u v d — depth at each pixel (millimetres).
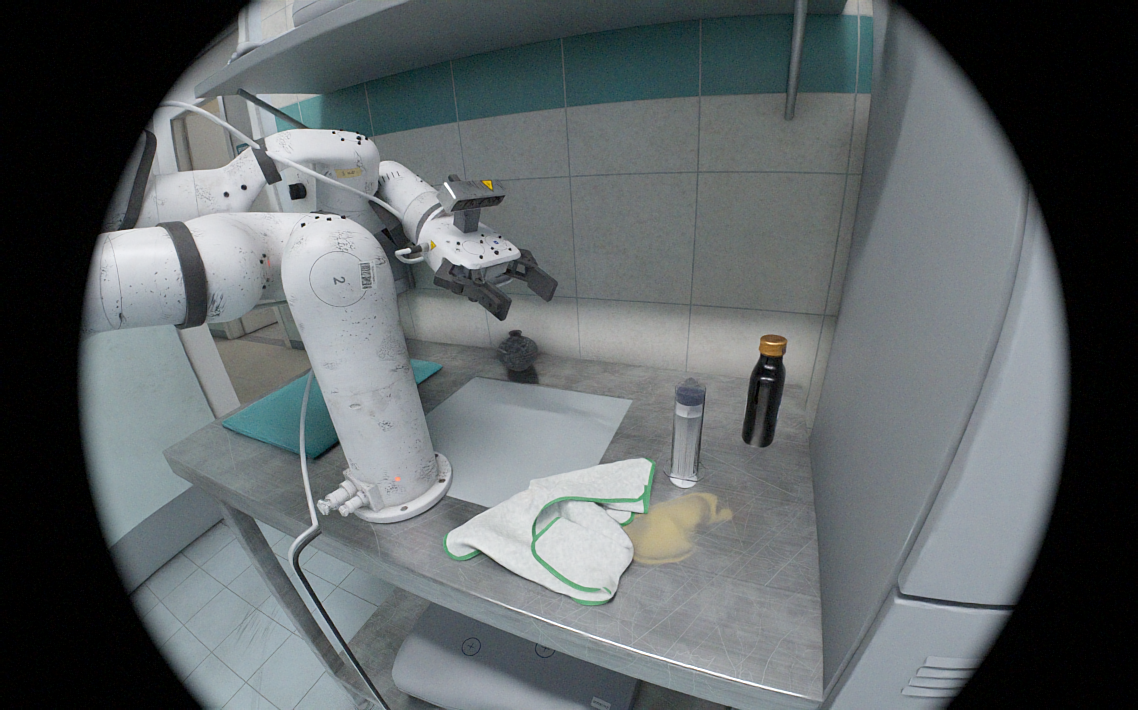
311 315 362
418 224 535
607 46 567
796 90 463
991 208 198
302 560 1490
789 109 497
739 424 595
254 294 345
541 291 564
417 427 466
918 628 275
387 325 405
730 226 618
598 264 723
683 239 652
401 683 845
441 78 674
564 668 841
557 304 787
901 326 339
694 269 666
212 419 1606
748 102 537
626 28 547
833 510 482
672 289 694
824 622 426
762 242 611
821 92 499
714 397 663
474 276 492
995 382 194
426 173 767
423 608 1098
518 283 799
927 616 267
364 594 1361
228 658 1127
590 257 722
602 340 785
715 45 519
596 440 581
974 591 244
